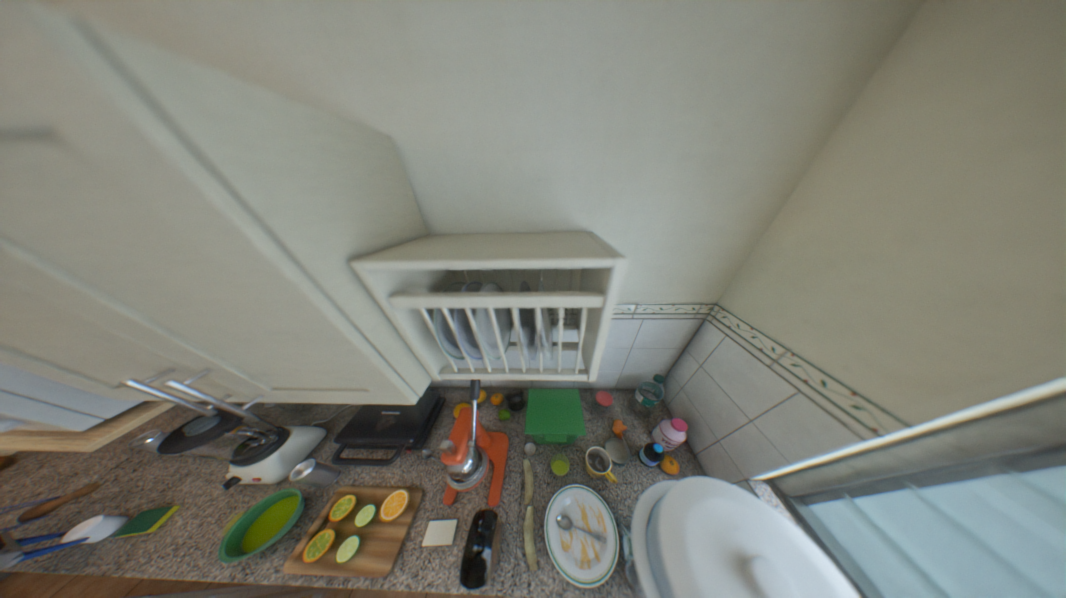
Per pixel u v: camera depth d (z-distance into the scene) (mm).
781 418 455
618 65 329
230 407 391
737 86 340
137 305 280
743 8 291
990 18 241
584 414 875
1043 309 218
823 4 287
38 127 150
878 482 373
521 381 966
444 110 368
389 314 361
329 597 886
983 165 246
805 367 417
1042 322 218
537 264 288
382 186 365
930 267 281
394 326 389
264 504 604
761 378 497
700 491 370
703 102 353
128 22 313
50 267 239
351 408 924
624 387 977
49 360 381
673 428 670
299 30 314
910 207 296
